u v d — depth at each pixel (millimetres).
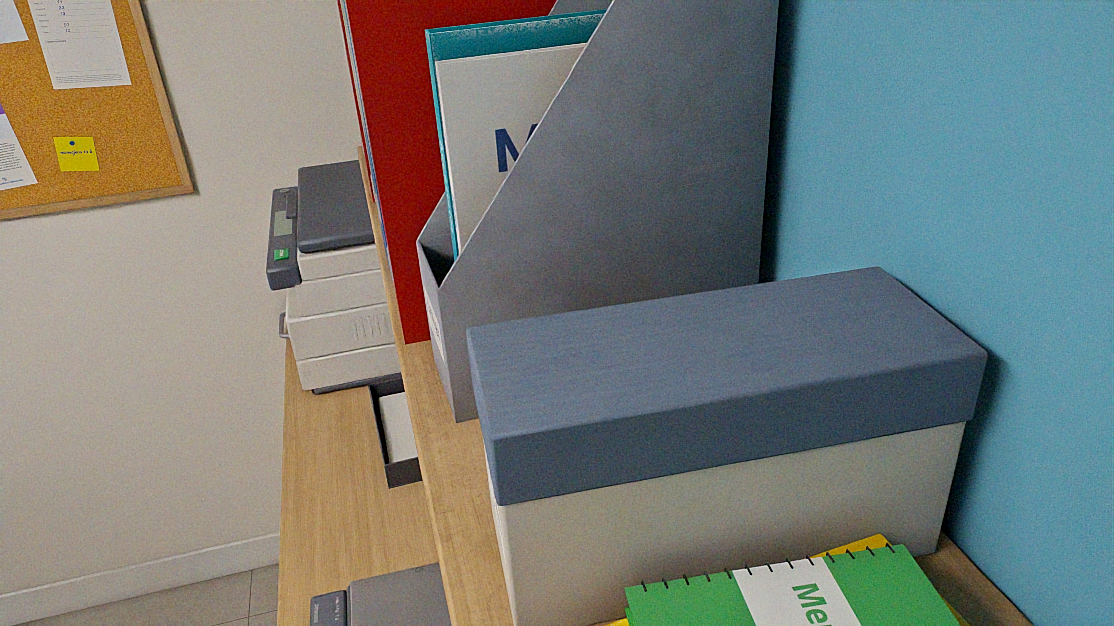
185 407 2123
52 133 1733
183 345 2043
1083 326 373
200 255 1951
